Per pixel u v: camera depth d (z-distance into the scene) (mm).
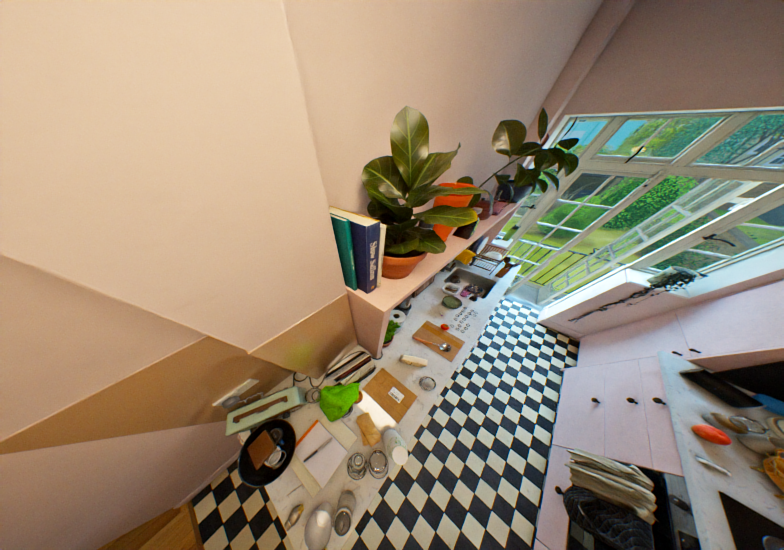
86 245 174
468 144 754
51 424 357
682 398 959
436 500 1162
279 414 779
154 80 146
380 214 481
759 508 678
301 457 776
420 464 1288
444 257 737
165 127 164
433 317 1381
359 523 1094
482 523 1093
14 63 112
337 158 390
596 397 1314
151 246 206
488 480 1228
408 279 627
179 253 228
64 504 505
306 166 270
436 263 704
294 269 383
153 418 531
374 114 387
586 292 1841
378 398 958
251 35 165
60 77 123
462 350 1171
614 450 1019
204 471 1060
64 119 132
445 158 325
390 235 527
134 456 580
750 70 775
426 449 1349
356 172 447
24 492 407
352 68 308
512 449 1348
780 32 707
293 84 205
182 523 1095
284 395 823
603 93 1017
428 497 1172
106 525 708
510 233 1905
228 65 167
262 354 489
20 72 114
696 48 811
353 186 468
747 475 744
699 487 719
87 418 398
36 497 435
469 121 654
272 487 720
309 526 615
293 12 229
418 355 1146
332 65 288
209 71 162
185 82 157
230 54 164
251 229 271
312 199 311
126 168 163
